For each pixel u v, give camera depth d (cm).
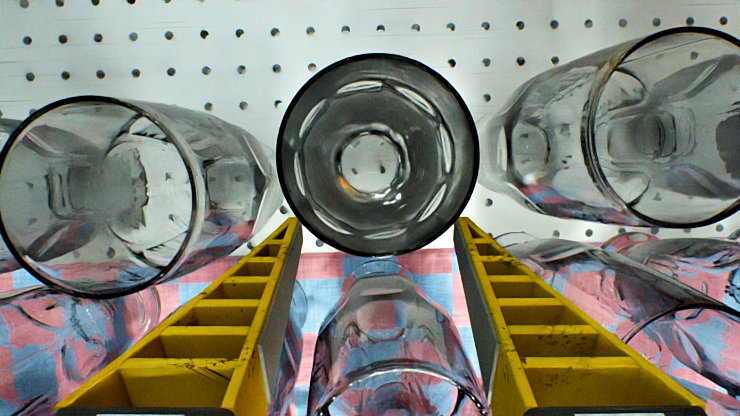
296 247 17.3
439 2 34.7
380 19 34.7
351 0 34.5
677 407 9.9
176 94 34.7
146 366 11.2
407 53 34.9
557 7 34.9
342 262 35.9
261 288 14.5
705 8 35.1
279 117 35.0
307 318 36.2
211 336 12.3
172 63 34.6
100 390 10.8
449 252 36.0
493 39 35.0
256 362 12.0
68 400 10.2
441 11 34.7
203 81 34.7
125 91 34.6
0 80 34.4
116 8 34.2
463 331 36.5
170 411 10.0
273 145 35.2
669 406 10.0
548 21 34.9
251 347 11.7
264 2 34.4
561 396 11.6
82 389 10.5
